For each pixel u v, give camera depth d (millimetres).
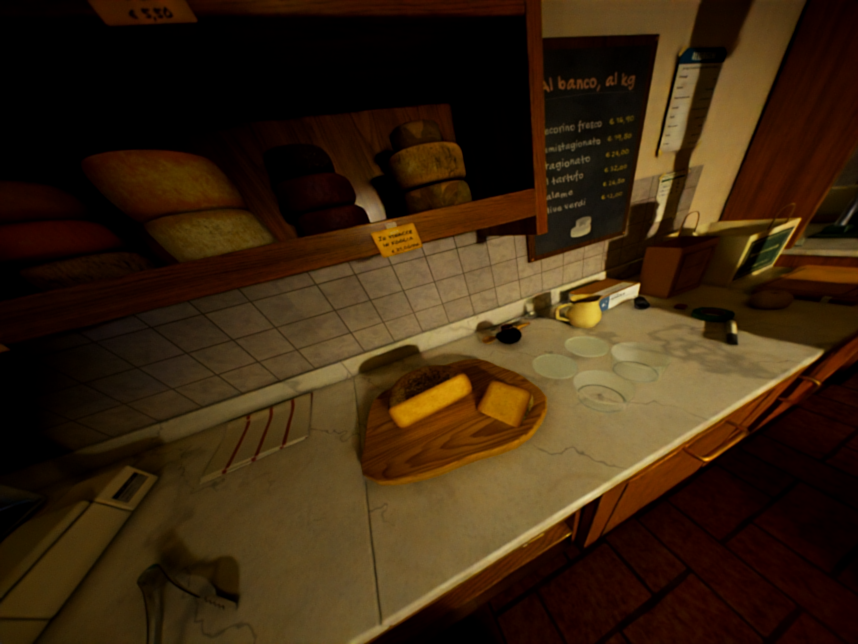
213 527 408
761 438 1000
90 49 251
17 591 318
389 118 486
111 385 539
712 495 863
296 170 351
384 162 519
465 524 340
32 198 293
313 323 640
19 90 280
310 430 576
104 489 442
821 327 546
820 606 618
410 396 463
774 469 896
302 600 301
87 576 378
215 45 278
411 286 692
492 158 490
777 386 512
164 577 355
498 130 442
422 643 631
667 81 681
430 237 408
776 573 679
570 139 637
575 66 555
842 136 767
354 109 460
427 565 308
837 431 967
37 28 222
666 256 740
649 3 567
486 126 462
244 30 268
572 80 568
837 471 854
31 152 353
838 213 1135
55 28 225
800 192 883
